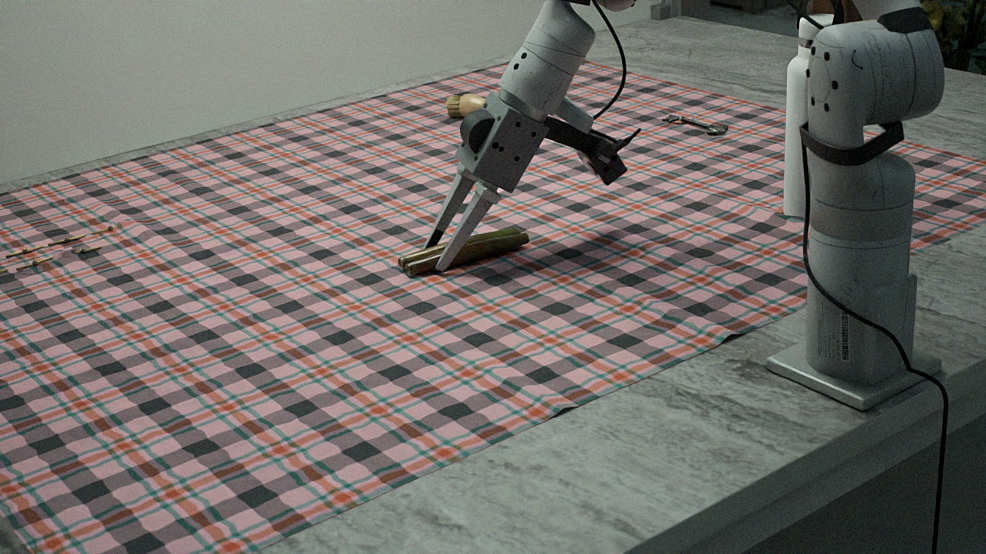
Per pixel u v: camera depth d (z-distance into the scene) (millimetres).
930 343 1374
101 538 1142
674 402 1296
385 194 1878
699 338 1414
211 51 2172
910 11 1191
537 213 1775
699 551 1158
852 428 1232
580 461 1209
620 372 1357
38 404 1371
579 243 1672
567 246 1666
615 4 1533
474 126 1558
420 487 1186
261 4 2202
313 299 1567
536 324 1469
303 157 2051
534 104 1549
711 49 2486
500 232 1669
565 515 1133
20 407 1368
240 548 1116
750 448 1211
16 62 1988
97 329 1528
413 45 2405
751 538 1200
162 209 1878
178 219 1838
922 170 1833
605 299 1517
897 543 1851
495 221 1758
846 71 1170
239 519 1156
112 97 2092
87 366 1443
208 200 1900
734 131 2037
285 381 1384
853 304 1256
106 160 2101
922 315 1433
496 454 1229
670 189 1826
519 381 1345
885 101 1180
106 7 2047
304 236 1751
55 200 1941
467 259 1625
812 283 1286
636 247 1647
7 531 1163
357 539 1119
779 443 1216
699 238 1663
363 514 1153
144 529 1151
